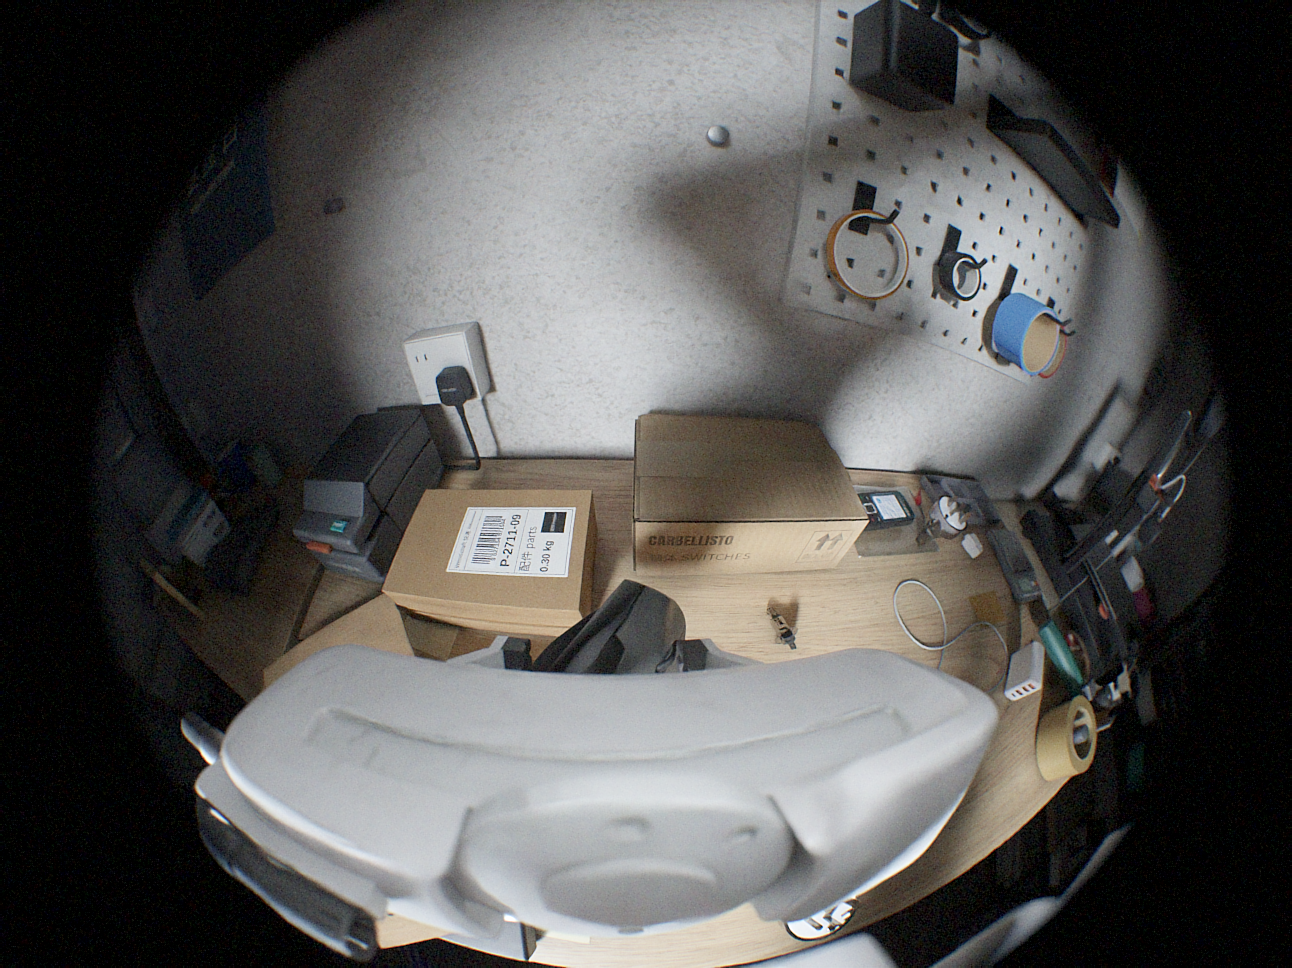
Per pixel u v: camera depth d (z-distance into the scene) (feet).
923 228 0.671
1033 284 0.664
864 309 0.935
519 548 0.905
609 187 0.727
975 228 0.602
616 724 0.226
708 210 0.788
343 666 0.208
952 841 0.409
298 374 0.998
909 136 0.465
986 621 0.947
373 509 0.891
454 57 0.265
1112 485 1.584
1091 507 1.853
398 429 1.023
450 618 0.869
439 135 0.486
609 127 0.575
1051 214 0.391
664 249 0.887
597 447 1.483
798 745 0.203
